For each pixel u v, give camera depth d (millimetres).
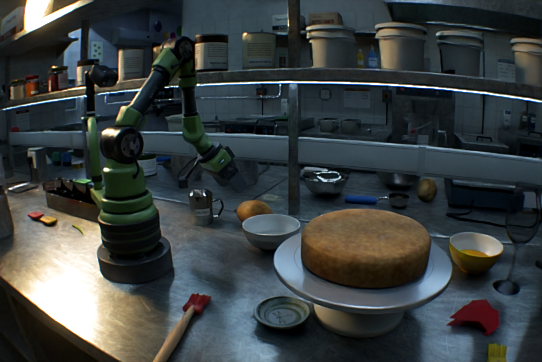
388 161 948
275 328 542
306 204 1214
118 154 660
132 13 6432
